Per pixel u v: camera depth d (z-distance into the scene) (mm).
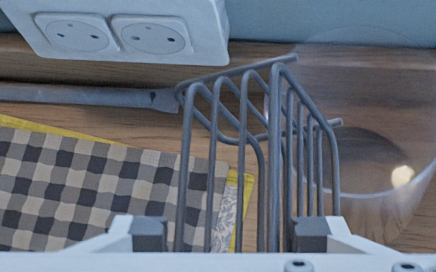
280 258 148
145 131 498
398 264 138
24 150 502
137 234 186
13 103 521
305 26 437
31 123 511
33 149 501
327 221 195
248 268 143
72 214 479
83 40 420
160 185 478
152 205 473
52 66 494
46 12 400
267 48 452
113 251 179
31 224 480
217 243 459
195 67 469
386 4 403
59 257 149
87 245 176
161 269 143
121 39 413
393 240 446
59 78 513
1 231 481
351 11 415
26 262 146
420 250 442
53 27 409
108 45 423
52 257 149
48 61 487
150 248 187
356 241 179
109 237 183
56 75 508
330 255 151
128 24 395
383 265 144
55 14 398
